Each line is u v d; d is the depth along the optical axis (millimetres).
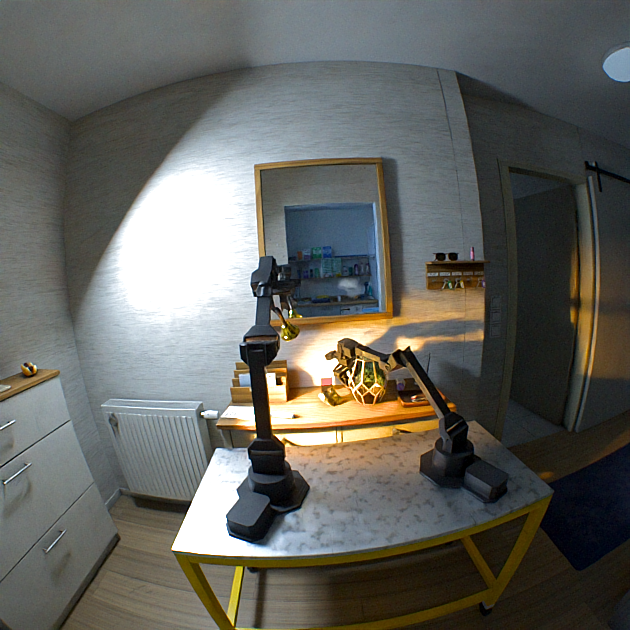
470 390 1366
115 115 1153
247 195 1233
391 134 1181
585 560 647
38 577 518
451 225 1243
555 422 1824
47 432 847
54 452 859
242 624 741
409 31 862
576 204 1518
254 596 892
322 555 511
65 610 560
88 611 618
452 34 829
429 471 744
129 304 1311
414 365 855
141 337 1336
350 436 1032
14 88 658
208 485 760
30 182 944
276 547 535
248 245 1267
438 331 1320
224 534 570
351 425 1025
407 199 1229
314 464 862
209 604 543
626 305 1447
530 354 2176
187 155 1201
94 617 600
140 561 998
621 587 428
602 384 1544
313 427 1010
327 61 1119
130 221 1248
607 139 1296
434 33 848
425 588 852
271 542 550
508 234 1443
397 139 1184
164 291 1300
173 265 1282
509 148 1368
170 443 1286
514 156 1375
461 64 1040
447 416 750
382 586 909
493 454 764
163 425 1267
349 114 1168
